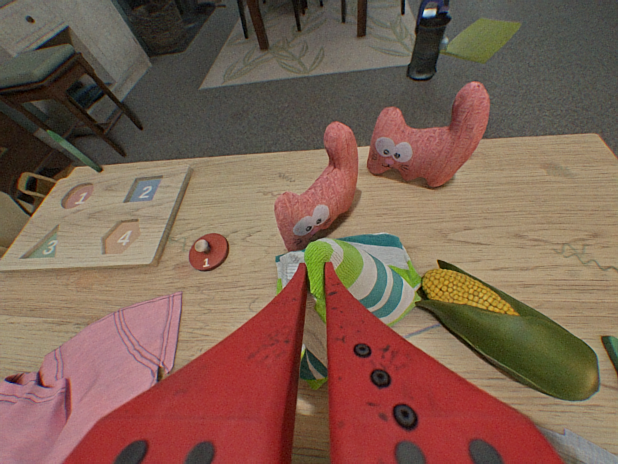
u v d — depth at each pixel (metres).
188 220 0.347
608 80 1.118
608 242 0.249
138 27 1.899
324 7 2.080
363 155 0.364
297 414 0.212
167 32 1.925
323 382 0.218
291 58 1.662
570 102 1.076
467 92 0.203
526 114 1.075
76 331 0.282
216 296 0.280
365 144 1.119
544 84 1.164
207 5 2.543
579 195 0.281
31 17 1.169
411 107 1.211
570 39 1.334
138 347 0.252
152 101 1.639
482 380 0.205
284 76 1.545
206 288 0.287
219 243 0.308
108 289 0.306
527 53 1.318
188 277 0.298
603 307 0.219
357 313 0.067
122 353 0.254
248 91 1.520
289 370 0.051
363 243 0.263
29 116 1.125
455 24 1.603
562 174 0.299
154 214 0.345
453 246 0.271
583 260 0.243
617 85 1.092
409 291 0.197
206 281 0.292
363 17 1.567
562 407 0.189
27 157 1.198
